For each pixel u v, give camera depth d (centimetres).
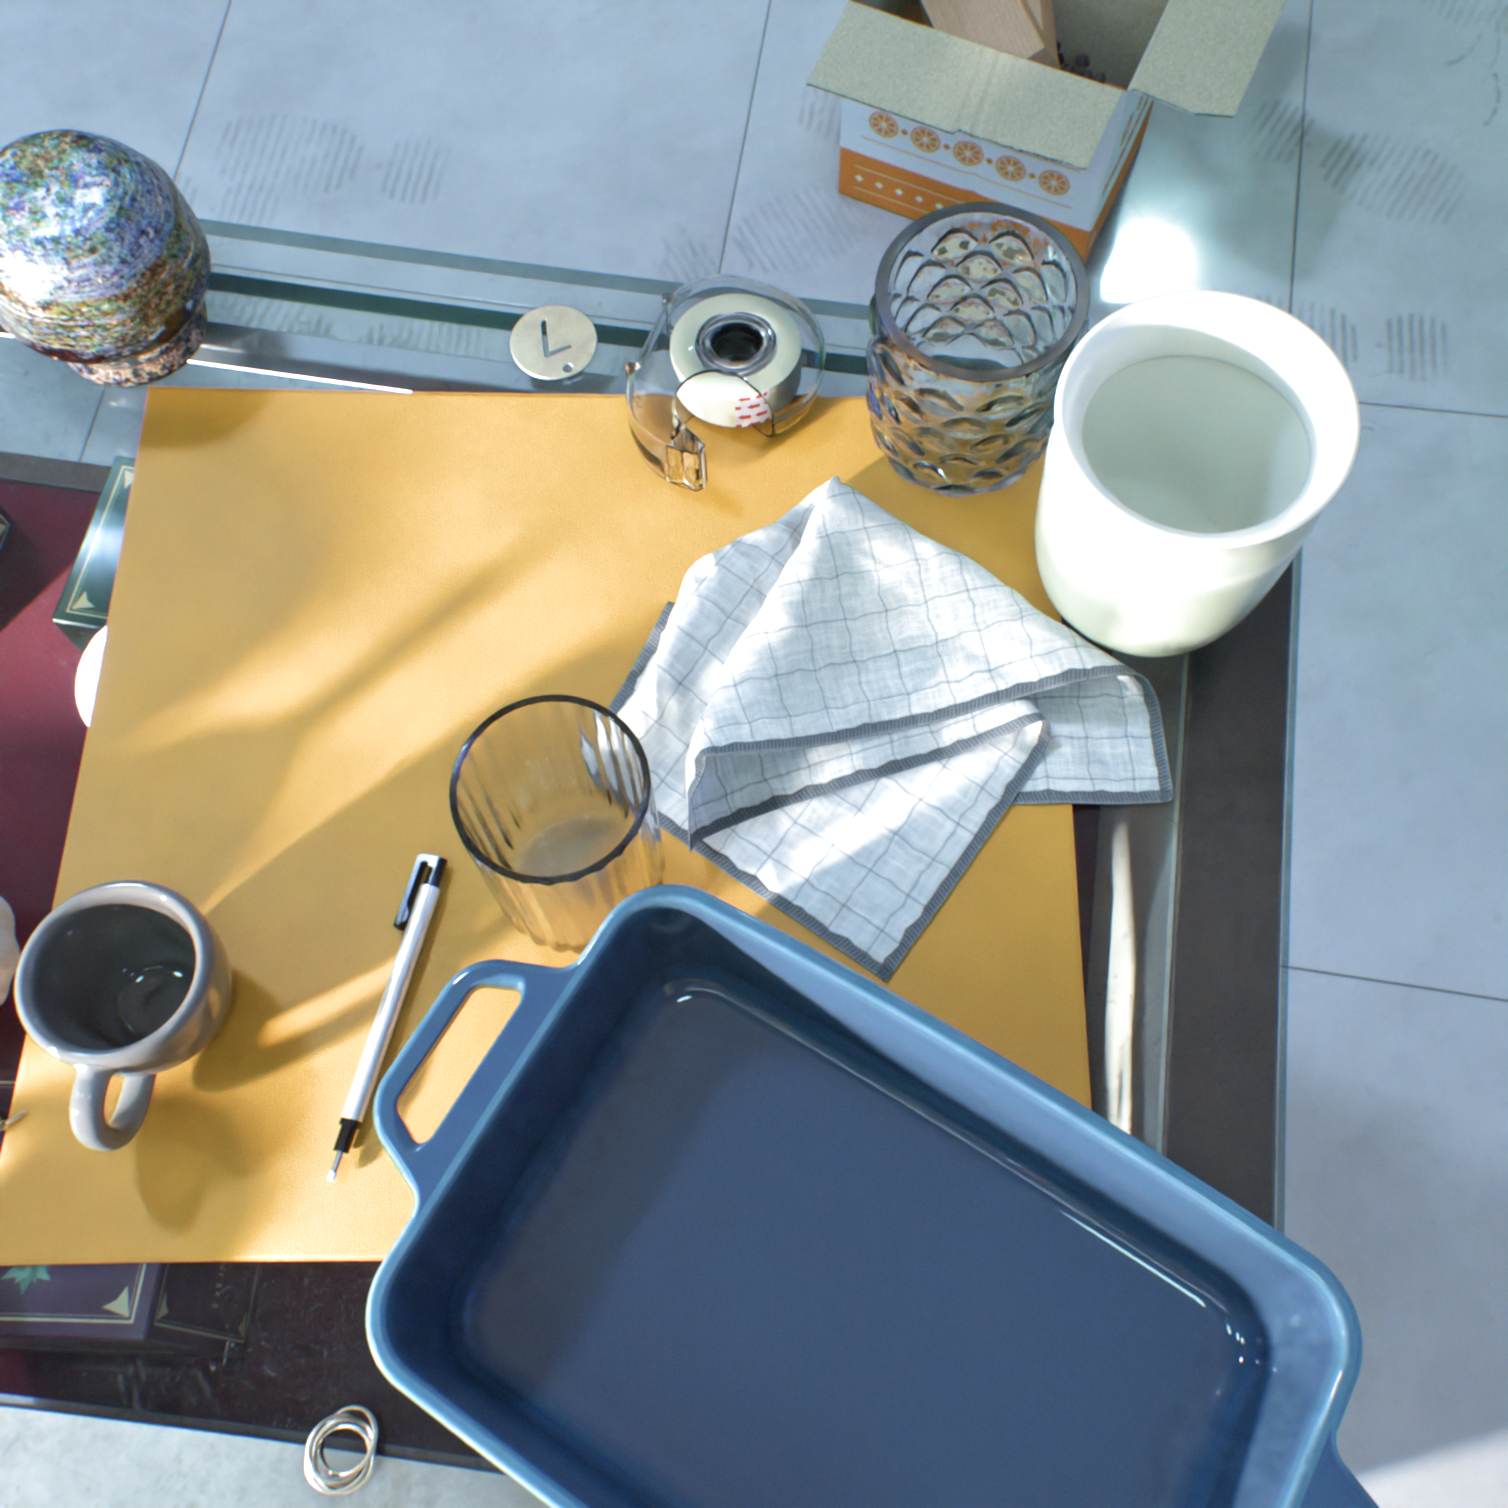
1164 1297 57.5
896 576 67.3
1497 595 166.2
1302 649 164.2
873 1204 58.6
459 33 194.5
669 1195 58.7
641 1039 60.5
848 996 55.4
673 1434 56.1
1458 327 177.9
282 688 67.5
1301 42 192.4
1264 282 180.5
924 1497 55.4
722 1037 60.6
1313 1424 50.4
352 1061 61.8
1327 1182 145.3
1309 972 152.1
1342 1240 143.6
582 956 55.2
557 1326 57.3
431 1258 53.6
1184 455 67.9
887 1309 57.4
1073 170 168.1
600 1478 53.7
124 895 58.7
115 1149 58.3
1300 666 163.6
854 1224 58.3
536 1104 56.0
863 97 157.7
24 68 192.5
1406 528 169.1
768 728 64.0
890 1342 57.0
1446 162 185.8
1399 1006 151.0
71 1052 56.4
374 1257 59.2
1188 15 160.3
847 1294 57.6
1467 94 189.2
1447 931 153.5
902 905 63.7
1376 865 155.9
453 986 54.9
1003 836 64.8
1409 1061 149.1
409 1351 52.0
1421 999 151.2
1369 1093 148.1
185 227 69.1
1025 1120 55.6
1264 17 160.8
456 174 187.1
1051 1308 57.4
